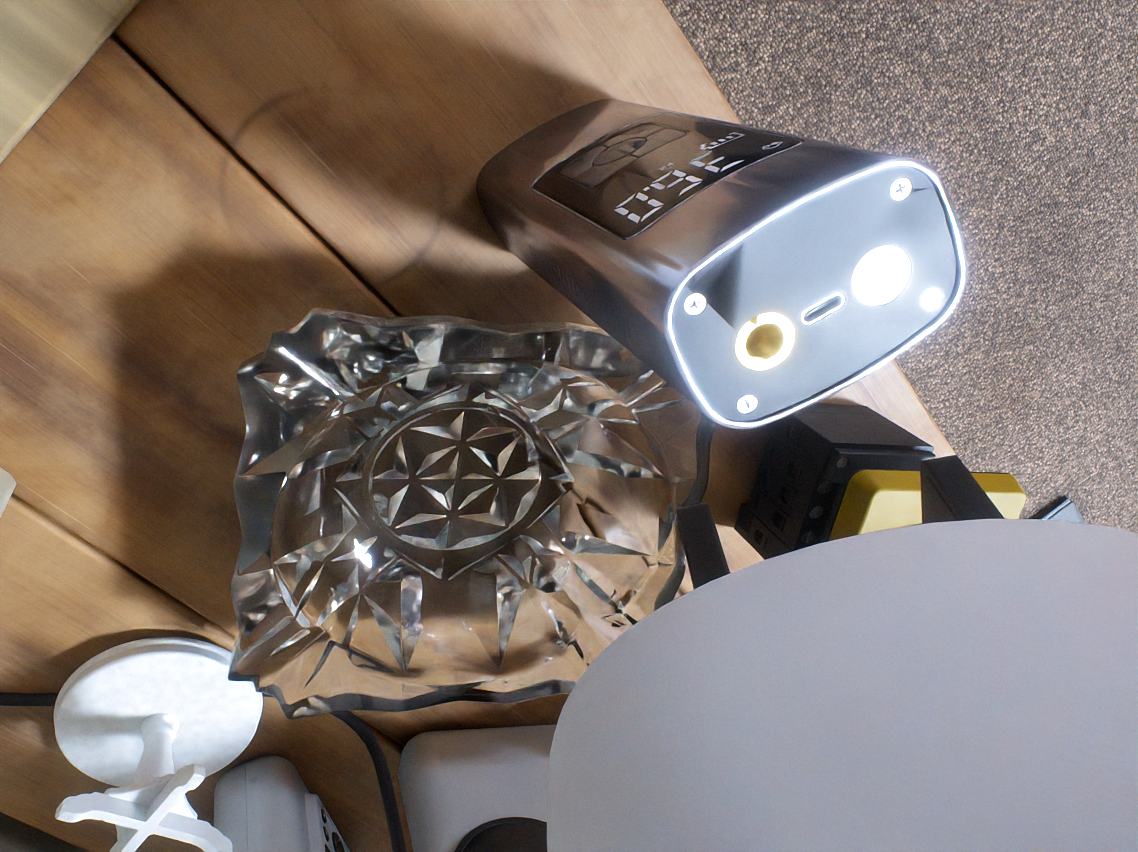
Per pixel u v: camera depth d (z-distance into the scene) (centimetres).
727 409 17.9
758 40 103.2
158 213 27.3
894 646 7.4
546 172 24.9
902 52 108.6
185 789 28.6
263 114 26.9
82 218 26.8
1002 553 8.1
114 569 31.7
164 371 29.3
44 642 32.1
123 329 28.4
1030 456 143.0
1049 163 121.0
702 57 102.2
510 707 39.4
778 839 6.5
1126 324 136.8
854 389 37.3
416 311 30.8
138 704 32.8
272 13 25.9
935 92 112.0
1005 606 7.5
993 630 7.3
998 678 6.9
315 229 28.8
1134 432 147.2
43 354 28.1
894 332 18.2
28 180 26.0
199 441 30.6
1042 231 125.3
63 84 24.5
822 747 6.9
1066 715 6.6
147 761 31.0
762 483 36.7
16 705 32.3
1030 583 7.7
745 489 37.9
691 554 11.1
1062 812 6.0
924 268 17.7
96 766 33.4
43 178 26.1
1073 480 148.0
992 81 113.5
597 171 22.8
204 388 29.9
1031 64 114.0
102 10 24.0
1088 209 125.9
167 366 29.3
